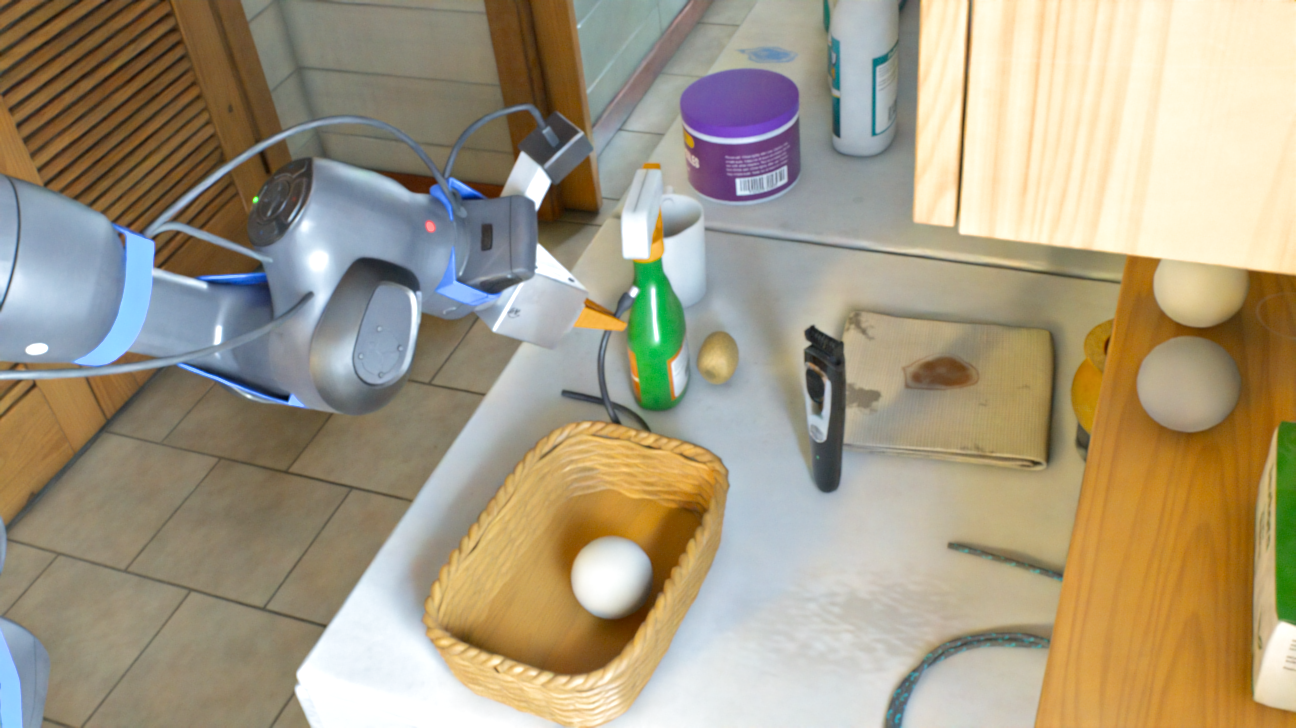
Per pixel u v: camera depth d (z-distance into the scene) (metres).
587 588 1.040
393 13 3.119
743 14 4.103
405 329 0.940
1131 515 0.876
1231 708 0.758
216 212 3.156
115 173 2.823
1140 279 1.062
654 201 1.160
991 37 0.502
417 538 1.181
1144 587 0.830
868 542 1.115
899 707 0.981
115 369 0.735
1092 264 1.366
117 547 2.628
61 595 2.545
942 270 1.388
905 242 1.433
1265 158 0.492
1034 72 0.505
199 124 3.042
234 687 2.324
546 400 1.304
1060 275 1.371
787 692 1.010
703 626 1.067
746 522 1.148
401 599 1.128
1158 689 0.773
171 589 2.523
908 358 1.273
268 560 2.551
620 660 0.956
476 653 0.977
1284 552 0.745
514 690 0.993
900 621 1.047
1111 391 0.968
